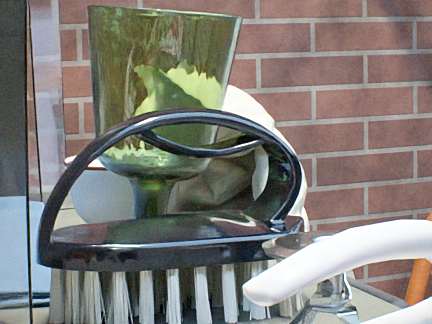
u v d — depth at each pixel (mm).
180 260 567
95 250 562
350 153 2162
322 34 2114
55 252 569
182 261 567
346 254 377
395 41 2172
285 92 2098
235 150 599
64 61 1941
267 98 2087
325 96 2129
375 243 385
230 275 583
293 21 2089
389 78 2176
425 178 2230
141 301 574
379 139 2182
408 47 2184
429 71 2208
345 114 2149
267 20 2070
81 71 1954
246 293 367
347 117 2151
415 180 2222
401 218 2220
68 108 1952
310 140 2128
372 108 2169
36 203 897
